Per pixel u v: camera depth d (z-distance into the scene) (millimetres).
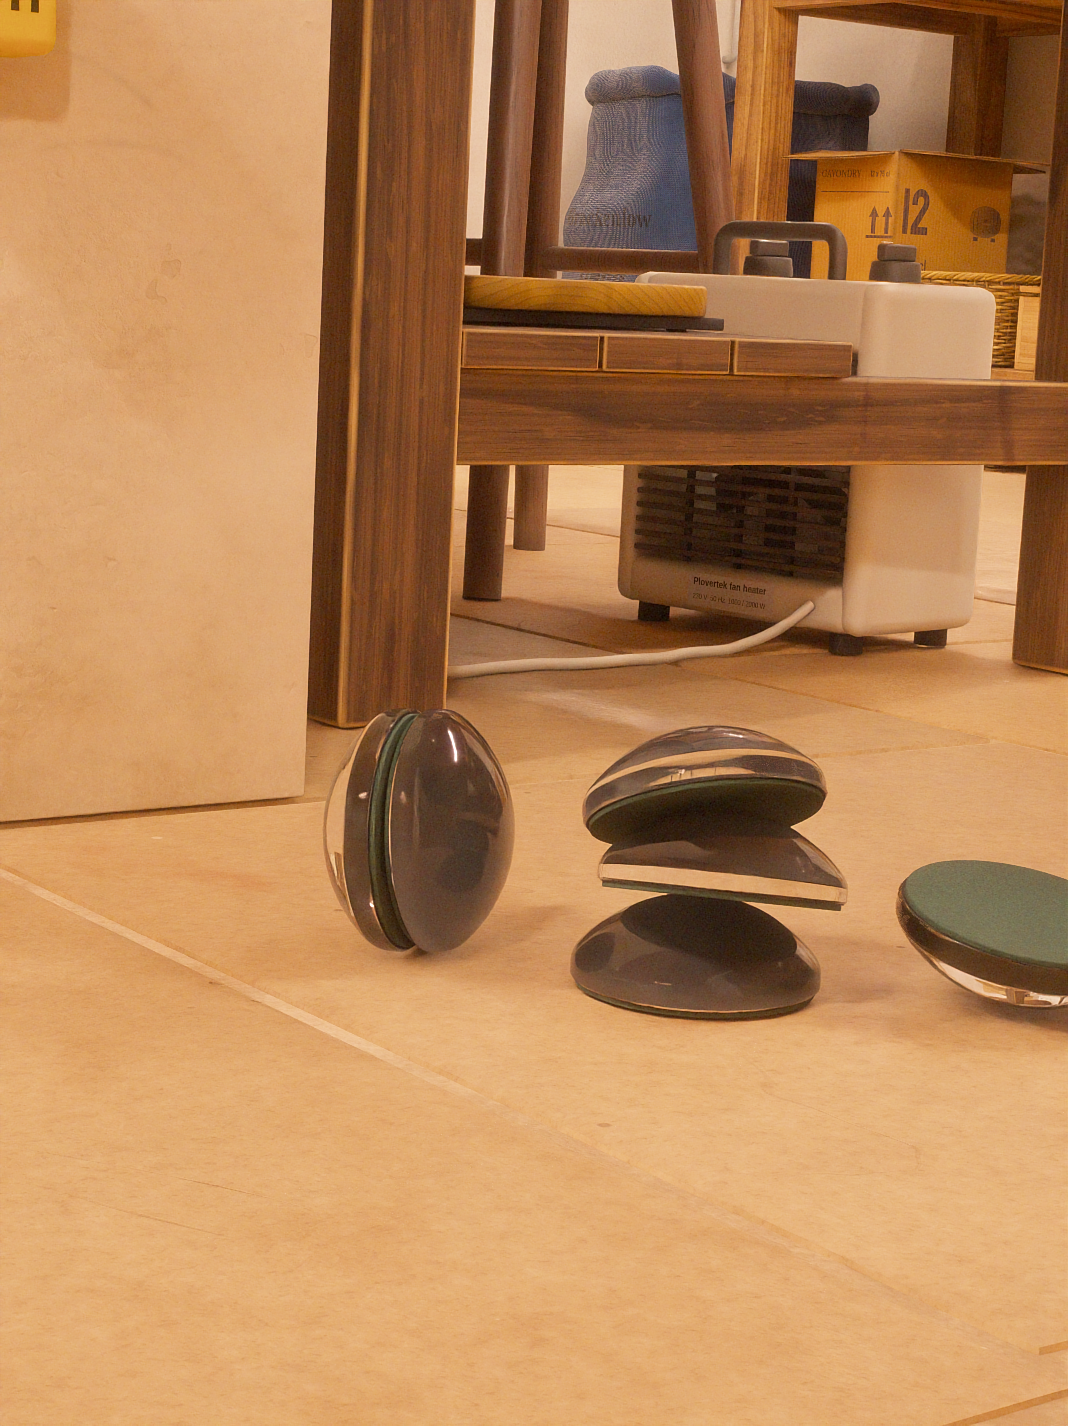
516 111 1899
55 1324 582
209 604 1125
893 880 1064
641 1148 720
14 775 1085
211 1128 719
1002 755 1370
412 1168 695
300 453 1140
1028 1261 650
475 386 1378
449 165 1326
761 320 1733
